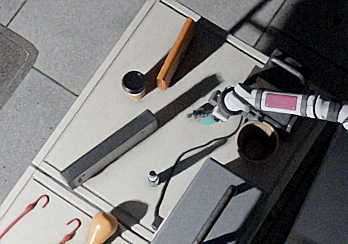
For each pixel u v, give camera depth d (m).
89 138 2.553
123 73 2.600
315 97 2.110
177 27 2.631
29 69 3.382
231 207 2.300
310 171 3.257
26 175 2.531
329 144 3.215
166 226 2.293
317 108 2.096
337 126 3.298
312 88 2.573
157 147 2.541
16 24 3.433
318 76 3.347
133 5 3.439
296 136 2.538
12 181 3.279
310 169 3.259
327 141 3.285
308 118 2.550
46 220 2.498
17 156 3.302
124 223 2.492
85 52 3.396
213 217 2.236
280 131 2.463
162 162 2.530
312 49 3.375
